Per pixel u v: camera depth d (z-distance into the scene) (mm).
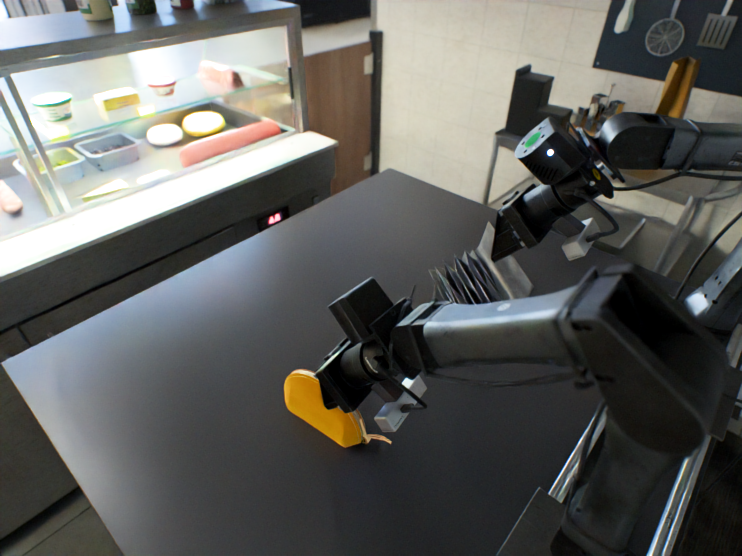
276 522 662
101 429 776
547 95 1696
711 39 1593
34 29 1097
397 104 2675
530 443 765
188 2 1321
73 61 1060
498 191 2479
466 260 836
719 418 776
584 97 1973
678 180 1509
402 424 790
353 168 2848
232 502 684
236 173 1379
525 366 893
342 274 1109
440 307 517
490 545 642
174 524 659
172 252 1343
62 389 838
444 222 1297
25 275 1043
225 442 760
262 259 1152
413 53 2447
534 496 670
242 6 1377
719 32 1582
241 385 850
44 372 868
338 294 1052
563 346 359
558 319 368
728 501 1526
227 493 694
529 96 1682
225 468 725
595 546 464
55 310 1151
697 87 1691
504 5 2023
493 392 844
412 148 2749
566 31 1904
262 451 748
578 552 491
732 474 1599
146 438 764
